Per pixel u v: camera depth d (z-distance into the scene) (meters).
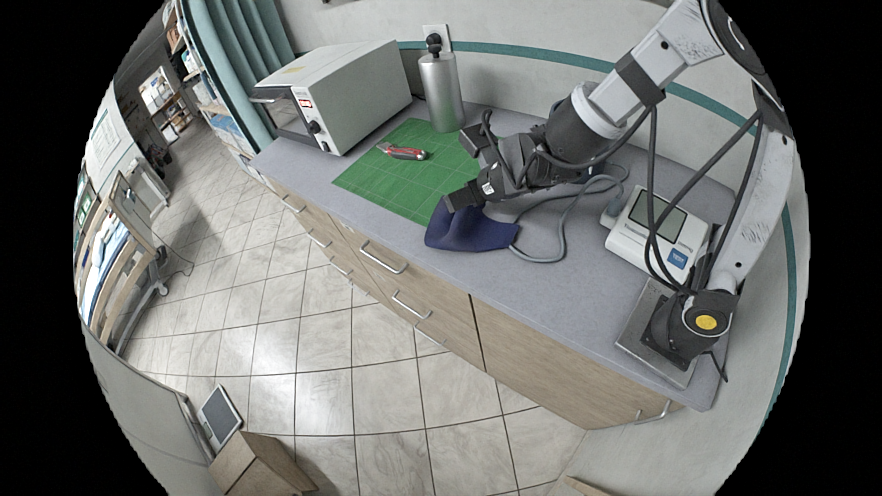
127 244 1.325
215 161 3.137
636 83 0.163
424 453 1.011
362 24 0.802
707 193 0.477
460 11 0.605
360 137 0.767
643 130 0.558
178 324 1.623
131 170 2.131
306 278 1.654
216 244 2.054
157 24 1.708
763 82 0.065
